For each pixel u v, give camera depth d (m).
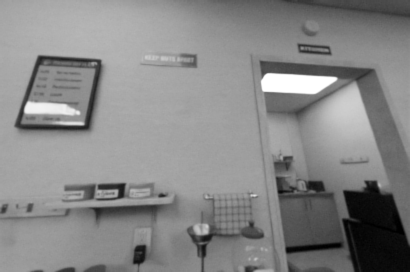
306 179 3.244
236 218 0.691
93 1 1.031
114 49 0.950
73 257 0.650
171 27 1.050
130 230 0.701
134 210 0.725
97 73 0.863
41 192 0.700
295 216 2.530
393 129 1.048
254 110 0.950
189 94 0.926
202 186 0.791
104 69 0.905
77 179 0.732
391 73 1.183
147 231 0.679
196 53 1.015
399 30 1.341
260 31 1.139
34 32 0.916
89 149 0.775
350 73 1.210
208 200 0.776
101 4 1.032
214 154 0.844
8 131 0.753
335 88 2.646
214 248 0.721
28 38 0.901
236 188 0.808
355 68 1.151
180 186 0.778
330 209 2.631
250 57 1.060
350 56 1.180
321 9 1.293
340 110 2.601
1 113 0.772
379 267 1.155
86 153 0.768
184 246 0.709
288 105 3.292
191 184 0.787
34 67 0.828
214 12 1.136
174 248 0.702
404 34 1.334
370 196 1.230
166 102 0.894
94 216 0.695
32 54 0.877
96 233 0.683
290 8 1.249
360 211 1.300
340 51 1.182
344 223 1.418
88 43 0.940
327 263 2.114
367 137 2.203
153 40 1.003
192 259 0.699
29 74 0.843
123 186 0.642
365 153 2.225
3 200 0.661
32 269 0.624
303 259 2.222
